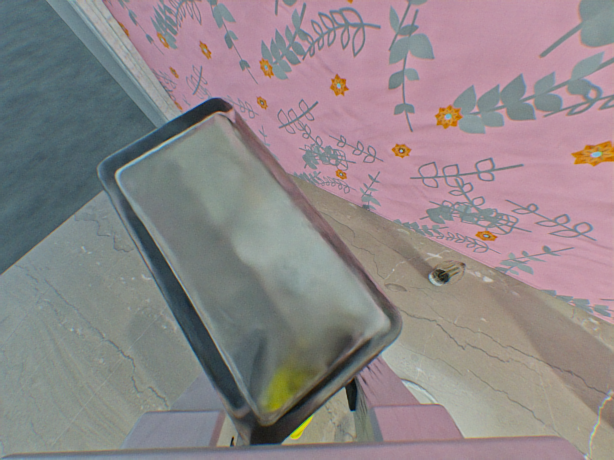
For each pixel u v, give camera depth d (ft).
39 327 1.328
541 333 1.030
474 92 0.621
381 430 0.168
